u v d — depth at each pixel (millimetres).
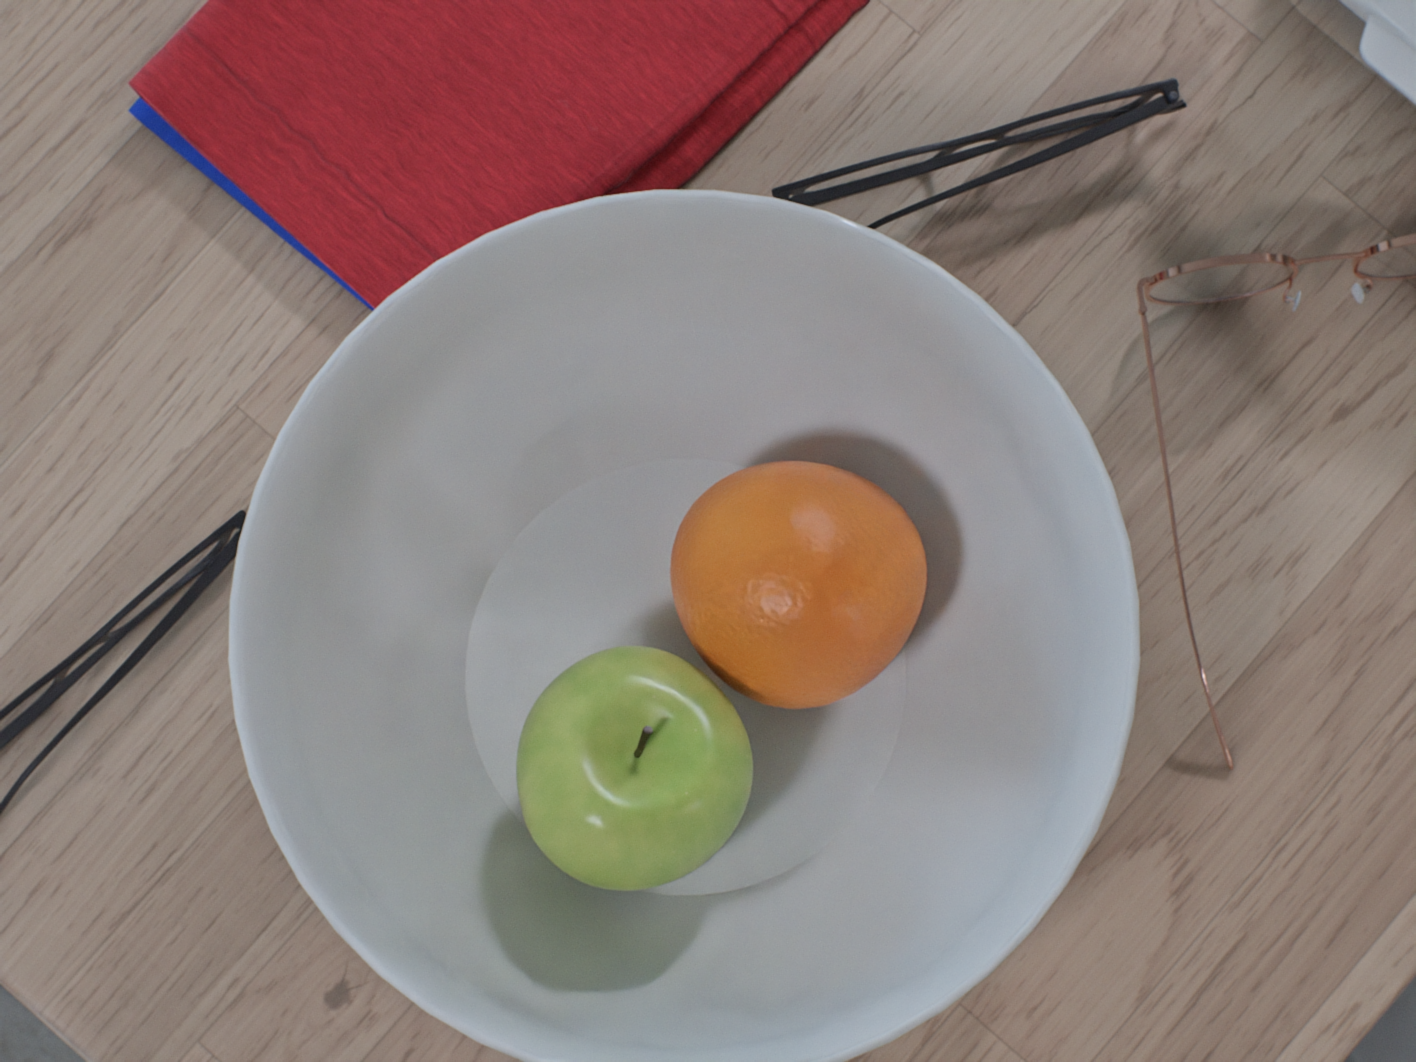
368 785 1168
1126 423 1223
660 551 1211
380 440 1175
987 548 1185
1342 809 1201
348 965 1191
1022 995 1190
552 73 1230
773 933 1174
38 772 1202
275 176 1223
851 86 1243
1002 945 1102
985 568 1186
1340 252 1234
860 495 1161
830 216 1141
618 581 1209
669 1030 1145
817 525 1145
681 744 1141
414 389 1175
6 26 1246
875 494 1167
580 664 1157
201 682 1207
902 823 1184
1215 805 1201
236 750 1203
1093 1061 1186
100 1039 1187
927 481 1193
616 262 1170
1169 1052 1187
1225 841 1199
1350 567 1215
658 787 1135
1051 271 1232
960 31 1247
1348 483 1220
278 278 1231
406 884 1158
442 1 1234
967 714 1185
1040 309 1230
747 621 1146
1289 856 1198
